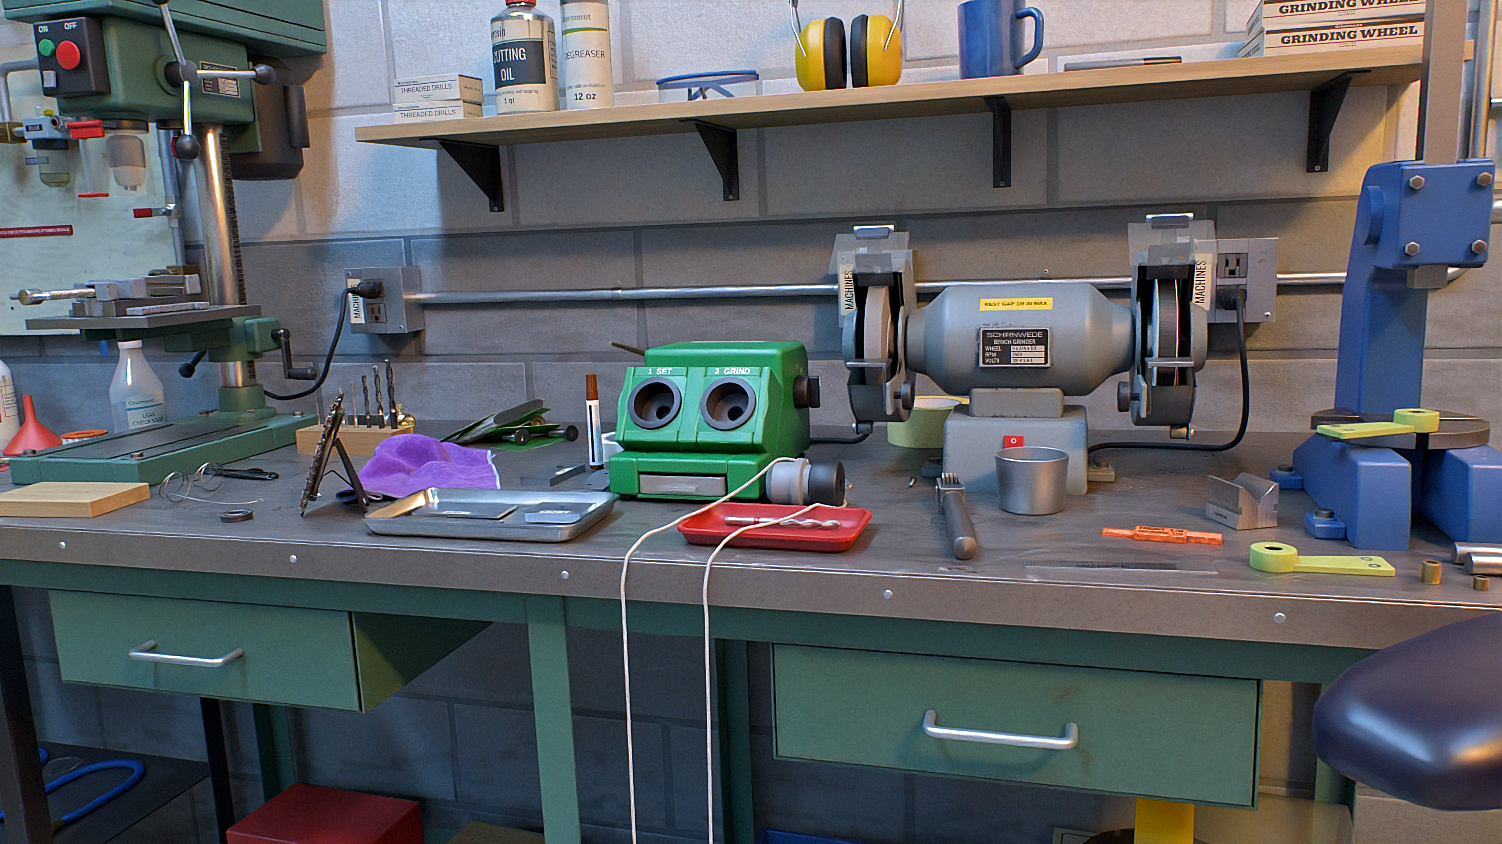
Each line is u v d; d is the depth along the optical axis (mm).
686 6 1520
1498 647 489
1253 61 1152
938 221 1474
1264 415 1400
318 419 1521
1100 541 953
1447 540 917
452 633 1297
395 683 1187
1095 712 906
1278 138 1337
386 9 1655
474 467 1321
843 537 936
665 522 1073
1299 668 846
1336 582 825
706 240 1574
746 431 1132
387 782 1927
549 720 1052
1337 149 1321
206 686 1186
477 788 1872
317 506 1197
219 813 1958
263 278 1808
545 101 1481
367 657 1138
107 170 1821
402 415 1635
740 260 1565
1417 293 995
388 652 1174
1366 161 1314
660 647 1719
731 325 1586
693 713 1724
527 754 1830
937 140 1455
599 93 1436
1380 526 894
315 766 1968
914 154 1467
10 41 1868
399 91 1527
